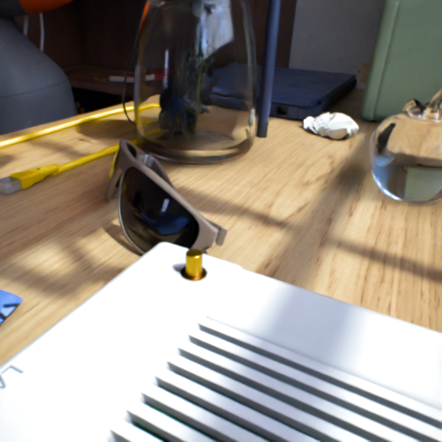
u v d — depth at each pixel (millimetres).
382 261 235
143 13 317
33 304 190
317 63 1179
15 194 295
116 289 138
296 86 615
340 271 224
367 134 479
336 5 1100
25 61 641
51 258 224
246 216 279
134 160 234
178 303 133
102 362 110
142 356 113
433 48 459
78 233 249
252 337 122
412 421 99
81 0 1419
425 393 107
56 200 289
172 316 127
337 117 458
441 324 190
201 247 212
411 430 98
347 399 104
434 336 125
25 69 636
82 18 1447
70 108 706
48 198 291
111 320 125
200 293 138
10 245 234
